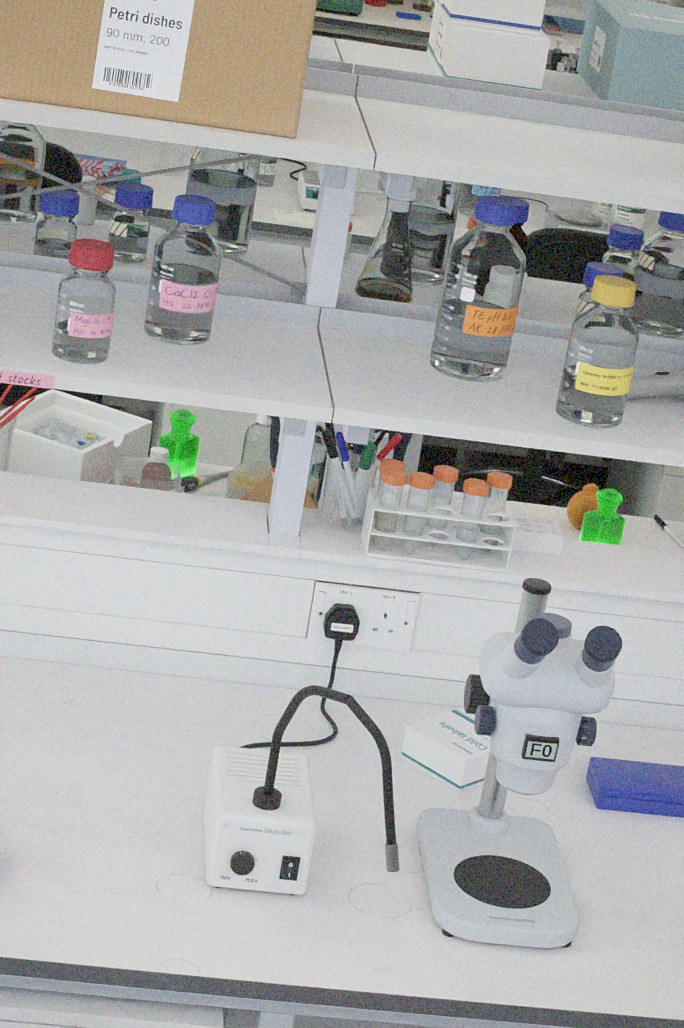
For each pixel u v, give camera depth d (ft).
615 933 9.173
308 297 10.125
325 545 10.495
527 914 9.014
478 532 10.613
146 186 10.617
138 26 8.633
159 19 8.627
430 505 10.504
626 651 10.818
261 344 9.799
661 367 10.336
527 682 8.705
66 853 9.092
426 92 9.793
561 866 9.408
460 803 9.985
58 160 17.906
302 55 8.709
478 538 10.544
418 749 10.206
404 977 8.644
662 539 13.321
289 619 10.638
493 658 8.749
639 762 10.364
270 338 9.896
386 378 9.635
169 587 10.536
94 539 10.418
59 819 9.327
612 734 10.846
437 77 10.007
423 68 10.618
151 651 10.649
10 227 10.870
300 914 8.944
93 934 8.585
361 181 20.324
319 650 10.703
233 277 10.668
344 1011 8.660
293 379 9.433
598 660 8.511
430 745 10.150
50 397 12.982
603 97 10.534
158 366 9.320
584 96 10.607
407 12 29.261
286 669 10.731
